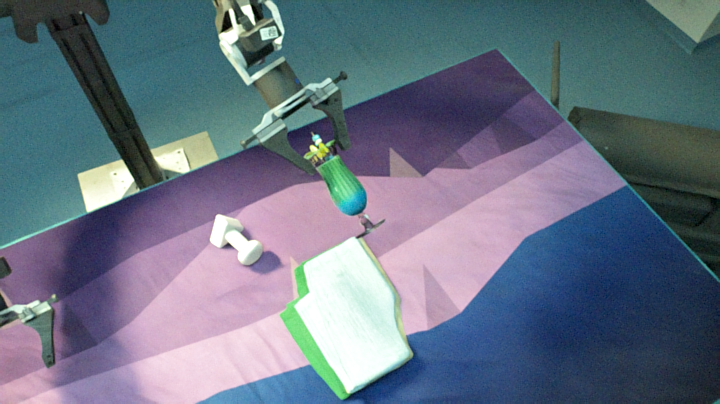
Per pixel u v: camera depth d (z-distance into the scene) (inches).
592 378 37.94
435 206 44.92
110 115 46.48
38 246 42.08
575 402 37.07
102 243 42.36
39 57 95.73
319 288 39.84
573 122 69.60
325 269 41.02
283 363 37.92
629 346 39.20
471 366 38.15
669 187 66.40
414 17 103.73
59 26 38.93
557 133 49.29
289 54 97.72
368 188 45.67
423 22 103.07
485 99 51.21
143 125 88.44
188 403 36.37
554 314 40.31
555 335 39.48
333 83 31.49
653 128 65.91
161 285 40.68
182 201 44.53
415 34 101.29
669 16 101.34
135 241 42.53
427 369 37.97
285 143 30.74
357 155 47.42
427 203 45.05
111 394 36.54
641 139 65.32
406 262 42.20
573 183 46.48
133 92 92.07
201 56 96.88
